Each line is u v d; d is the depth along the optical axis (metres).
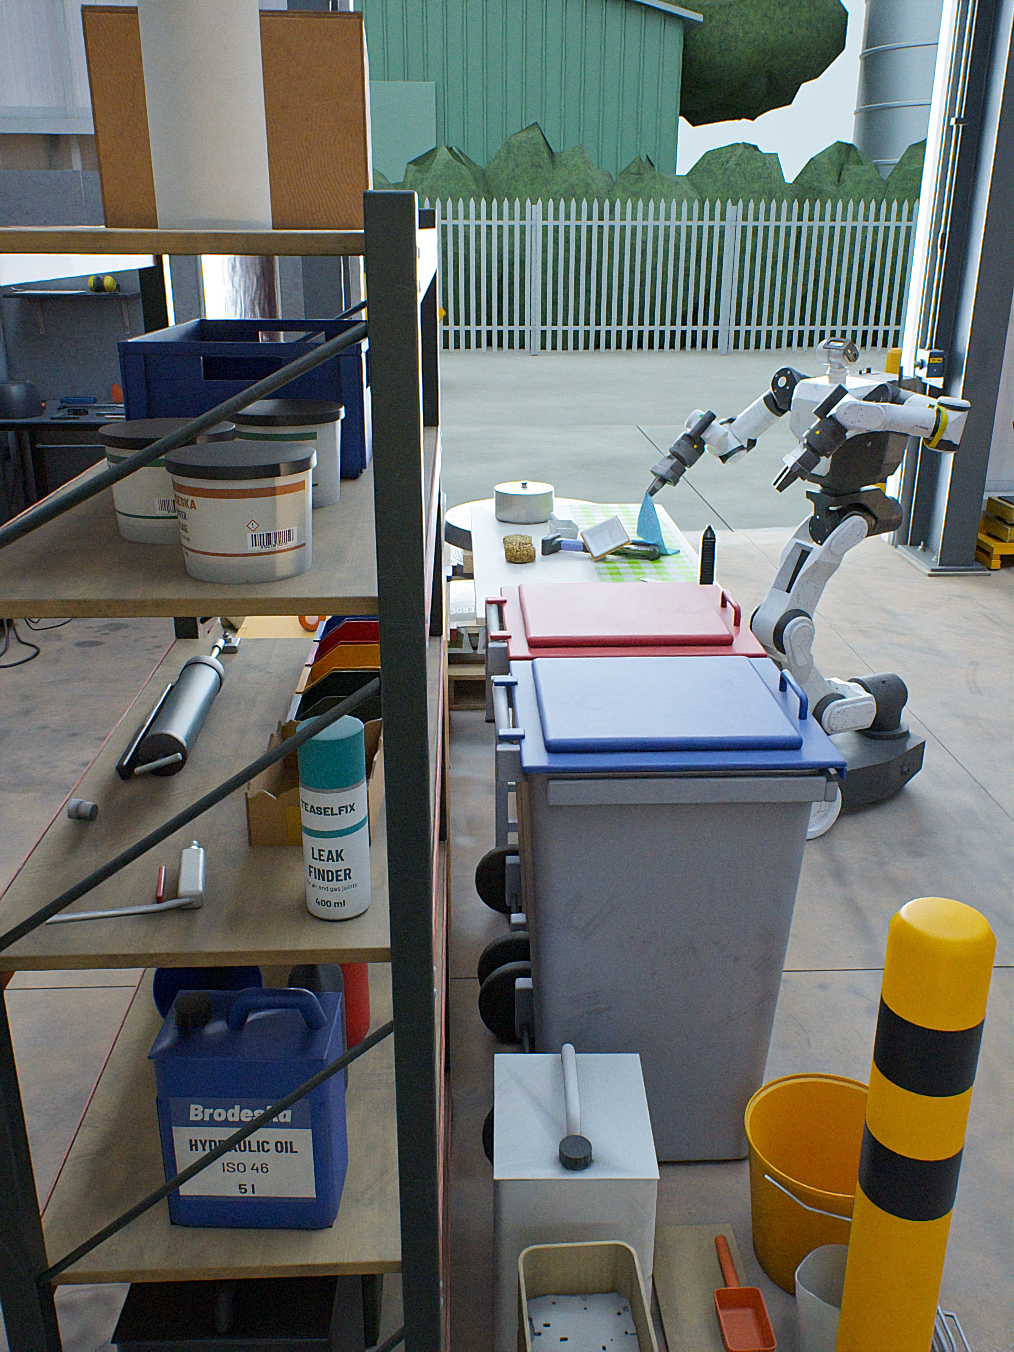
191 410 1.508
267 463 1.055
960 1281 2.105
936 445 3.033
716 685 2.253
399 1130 1.209
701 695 2.204
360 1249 1.335
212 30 1.098
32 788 3.920
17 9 5.885
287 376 0.954
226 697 1.805
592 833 2.044
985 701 4.677
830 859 3.501
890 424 3.010
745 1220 2.229
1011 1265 2.138
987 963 1.319
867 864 3.475
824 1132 2.227
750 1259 2.146
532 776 2.015
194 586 1.081
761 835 2.061
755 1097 2.155
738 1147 2.341
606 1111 1.942
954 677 4.926
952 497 6.267
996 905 3.269
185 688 1.672
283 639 2.059
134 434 1.197
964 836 3.638
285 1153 1.320
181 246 0.948
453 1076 2.600
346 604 1.056
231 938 1.195
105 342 6.246
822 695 3.769
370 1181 1.429
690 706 2.153
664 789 1.999
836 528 3.555
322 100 1.345
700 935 2.138
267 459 1.073
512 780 2.060
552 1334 1.681
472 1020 2.783
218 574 1.087
